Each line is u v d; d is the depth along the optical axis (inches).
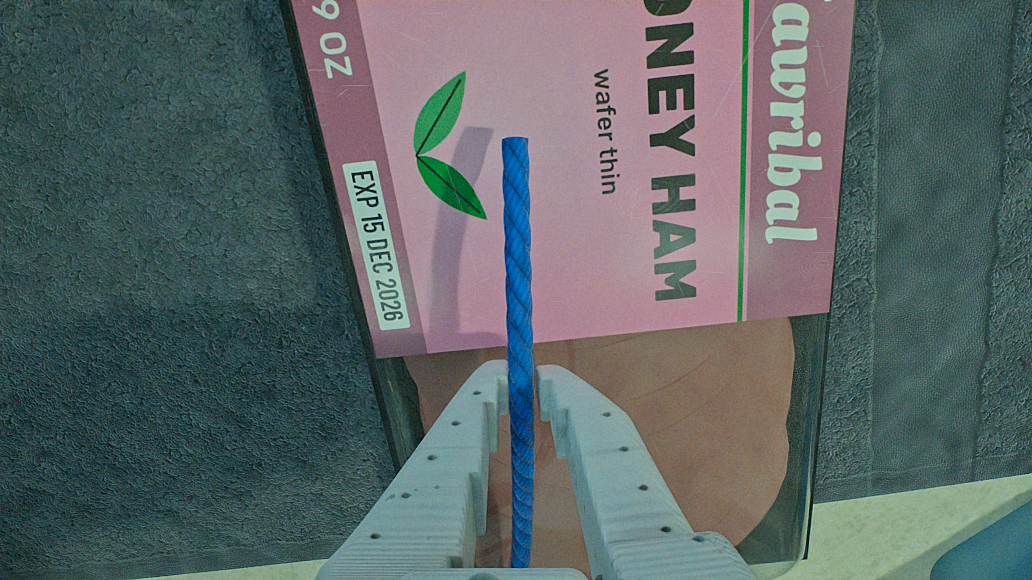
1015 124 7.04
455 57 5.93
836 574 10.08
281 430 8.67
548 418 6.39
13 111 6.92
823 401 8.53
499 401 6.39
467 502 4.96
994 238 7.59
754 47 5.91
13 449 8.79
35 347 8.13
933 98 6.92
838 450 8.86
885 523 9.65
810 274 6.85
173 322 7.99
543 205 6.52
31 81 6.79
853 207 7.43
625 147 6.28
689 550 4.06
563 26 5.83
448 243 6.68
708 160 6.34
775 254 6.75
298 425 8.64
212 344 8.12
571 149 6.29
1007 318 8.04
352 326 8.03
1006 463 8.99
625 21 5.81
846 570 10.05
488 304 6.97
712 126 6.20
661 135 6.24
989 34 6.65
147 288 7.80
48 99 6.87
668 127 6.21
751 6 5.76
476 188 6.44
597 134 6.23
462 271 6.81
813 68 5.99
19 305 7.88
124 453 8.82
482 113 6.14
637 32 5.85
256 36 6.63
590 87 6.05
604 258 6.76
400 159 6.32
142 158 7.14
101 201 7.34
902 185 7.32
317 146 6.95
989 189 7.34
